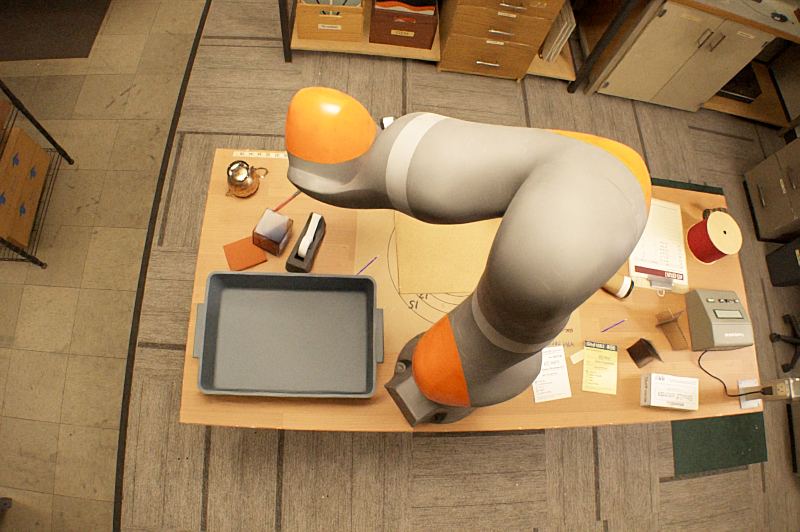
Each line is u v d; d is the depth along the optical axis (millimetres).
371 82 2465
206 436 1824
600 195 412
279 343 1145
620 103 2692
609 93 2595
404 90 2478
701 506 2006
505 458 1967
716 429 2136
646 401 1204
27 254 1771
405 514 1841
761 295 2429
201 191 2143
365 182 593
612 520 1937
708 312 1247
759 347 2322
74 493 1661
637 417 1217
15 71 2203
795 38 1963
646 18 2043
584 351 1252
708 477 2055
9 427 1689
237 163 1191
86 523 1633
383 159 557
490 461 1955
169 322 1941
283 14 2102
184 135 2220
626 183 427
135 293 1955
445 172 517
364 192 607
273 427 1086
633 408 1224
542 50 2511
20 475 1639
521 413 1179
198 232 2081
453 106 2489
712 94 2508
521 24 2134
